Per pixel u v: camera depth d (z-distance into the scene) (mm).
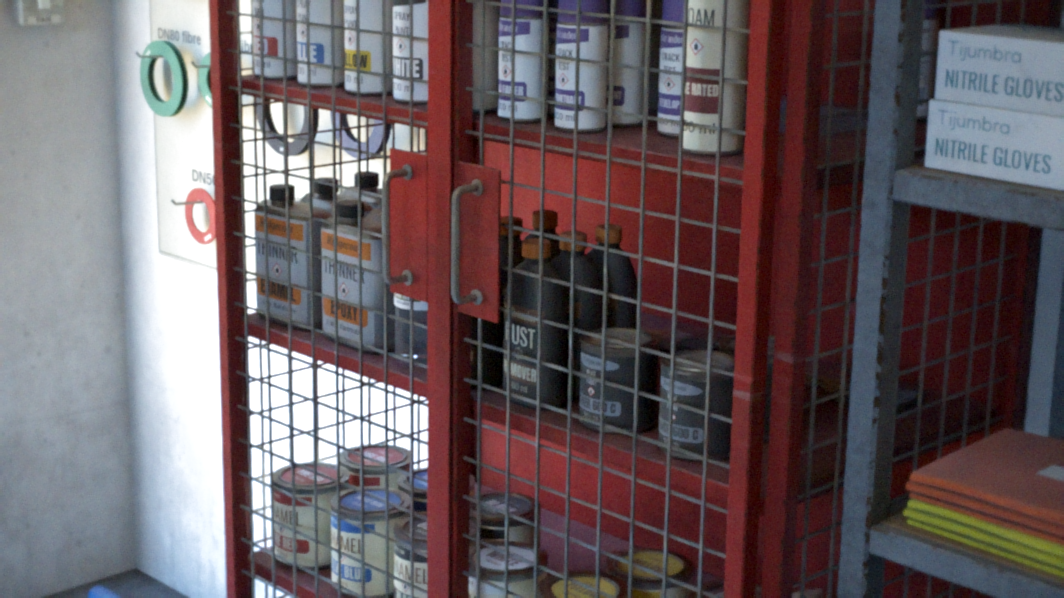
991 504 1682
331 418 3148
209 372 3413
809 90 1691
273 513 2447
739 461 1793
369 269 2267
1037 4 1988
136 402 3632
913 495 1740
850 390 1739
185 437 3517
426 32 2131
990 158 1617
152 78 3299
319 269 2390
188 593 3609
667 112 1936
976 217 2112
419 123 2086
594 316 2102
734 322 2414
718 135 1754
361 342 2235
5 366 3437
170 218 3392
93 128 3473
